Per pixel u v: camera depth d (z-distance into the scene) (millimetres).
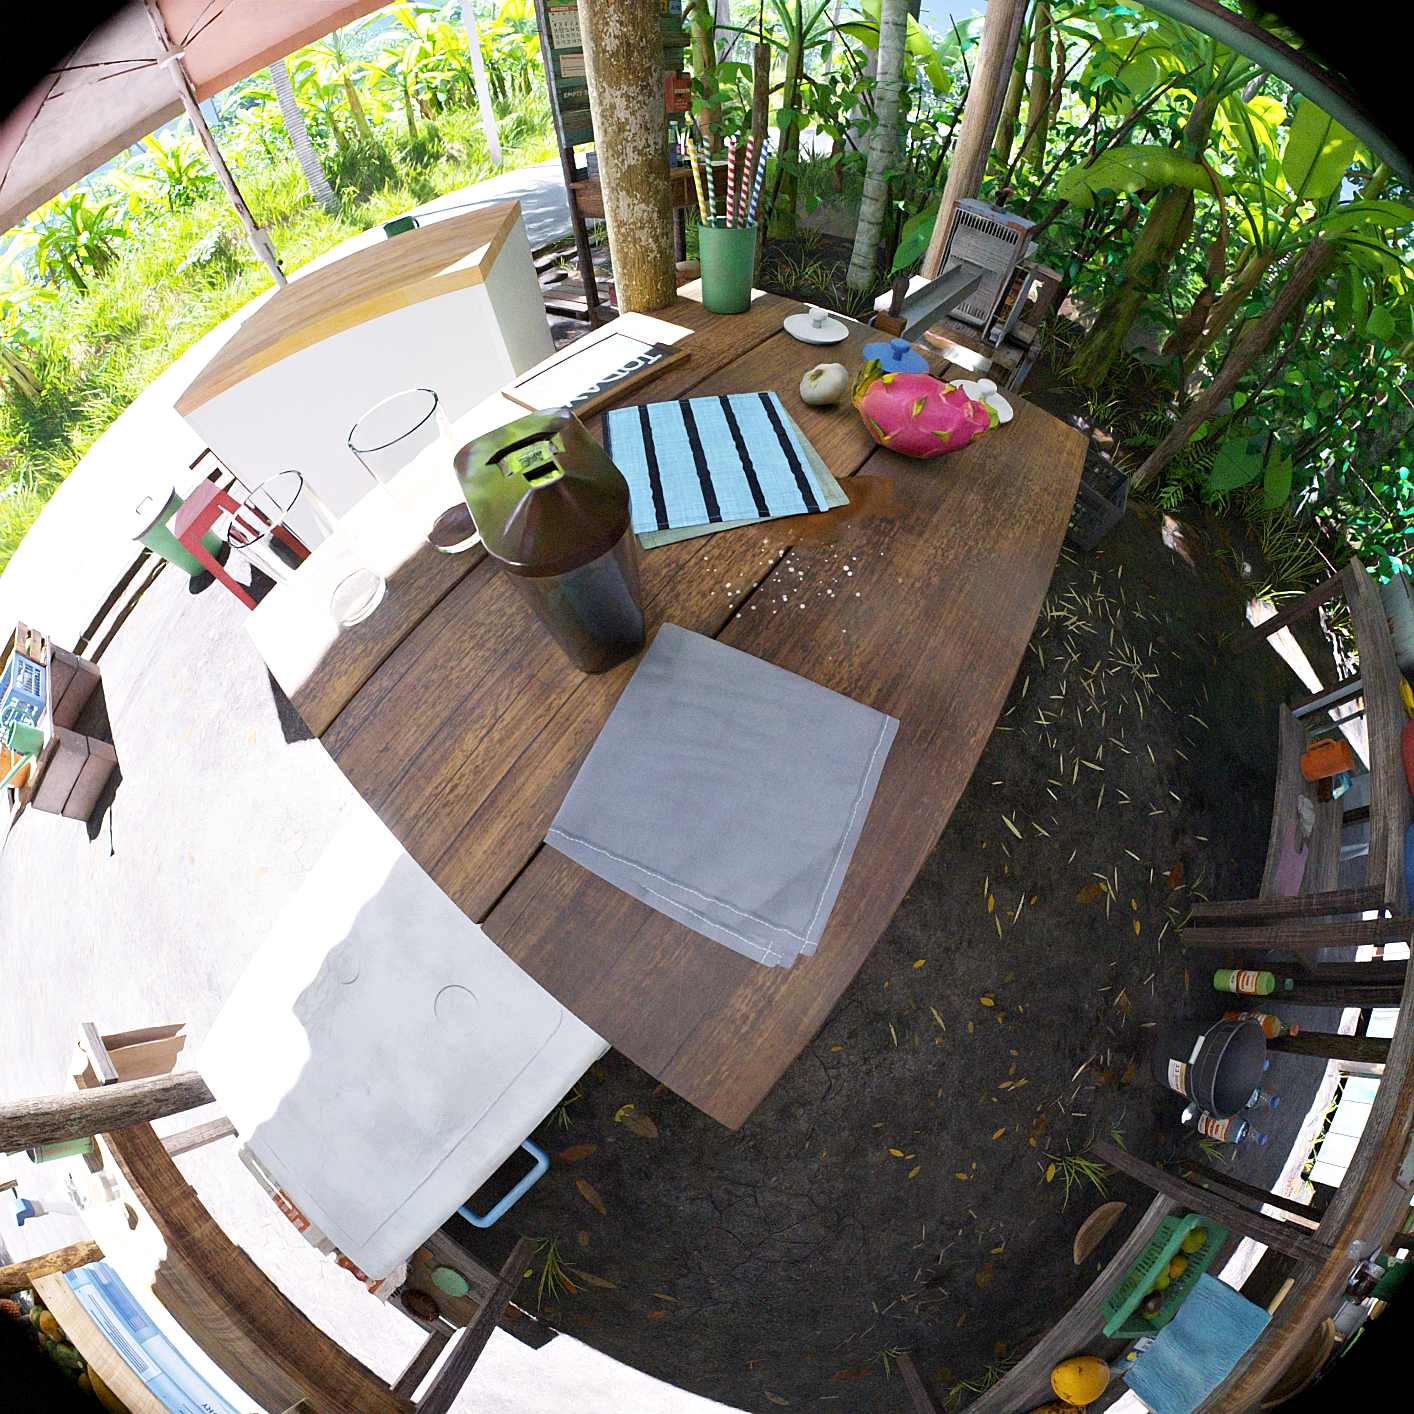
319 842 1128
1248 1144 591
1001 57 369
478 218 705
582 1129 874
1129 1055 836
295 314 586
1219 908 849
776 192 1765
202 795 1179
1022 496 348
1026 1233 670
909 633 299
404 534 347
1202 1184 585
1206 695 1209
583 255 1570
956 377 417
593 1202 797
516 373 777
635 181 316
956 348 1198
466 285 575
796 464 353
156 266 2729
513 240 739
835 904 241
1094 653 1277
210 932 1014
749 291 443
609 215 361
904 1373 466
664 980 230
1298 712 1010
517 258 778
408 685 295
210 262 3365
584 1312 653
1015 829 1095
